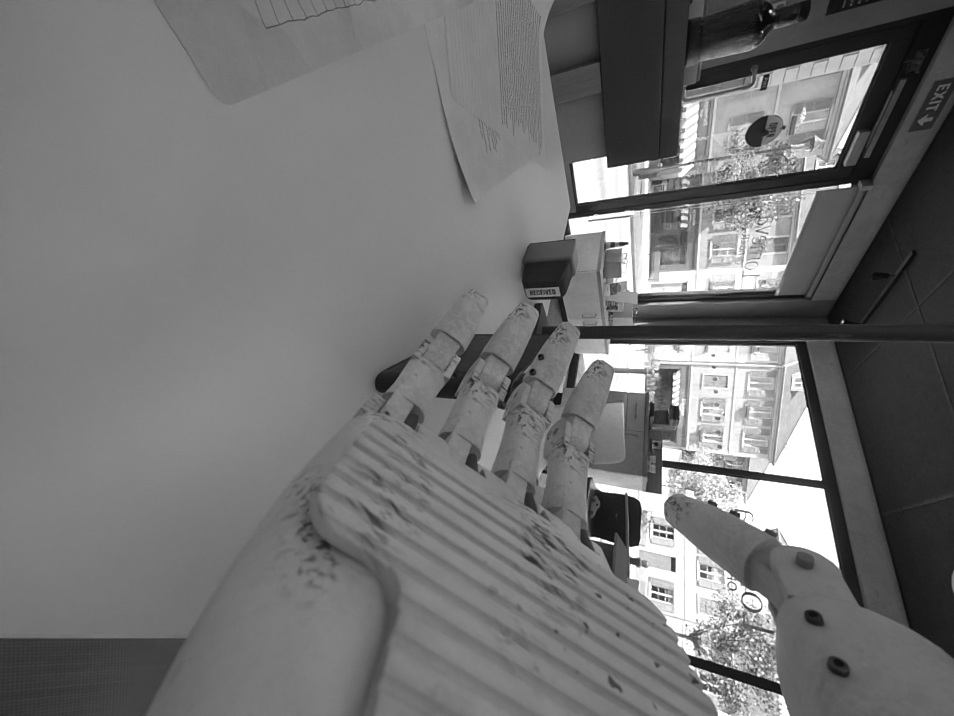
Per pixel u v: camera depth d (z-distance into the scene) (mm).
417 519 51
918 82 2255
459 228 311
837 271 3355
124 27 111
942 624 2209
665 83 787
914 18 2051
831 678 58
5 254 92
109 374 111
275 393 161
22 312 95
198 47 129
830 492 3038
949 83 2189
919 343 2487
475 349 251
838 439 3181
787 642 67
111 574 113
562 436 134
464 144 313
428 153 265
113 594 114
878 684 57
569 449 130
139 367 118
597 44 780
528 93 463
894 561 2651
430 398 111
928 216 2445
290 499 53
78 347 105
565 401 3693
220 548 142
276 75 156
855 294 3286
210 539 139
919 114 2337
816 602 71
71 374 104
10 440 94
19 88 93
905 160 2553
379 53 214
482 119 342
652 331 457
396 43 228
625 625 62
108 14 108
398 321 239
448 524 56
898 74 2254
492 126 363
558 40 792
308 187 173
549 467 129
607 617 60
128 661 689
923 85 2228
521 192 454
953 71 2147
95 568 110
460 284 316
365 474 52
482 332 361
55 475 102
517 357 140
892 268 2794
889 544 2707
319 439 184
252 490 153
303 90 169
